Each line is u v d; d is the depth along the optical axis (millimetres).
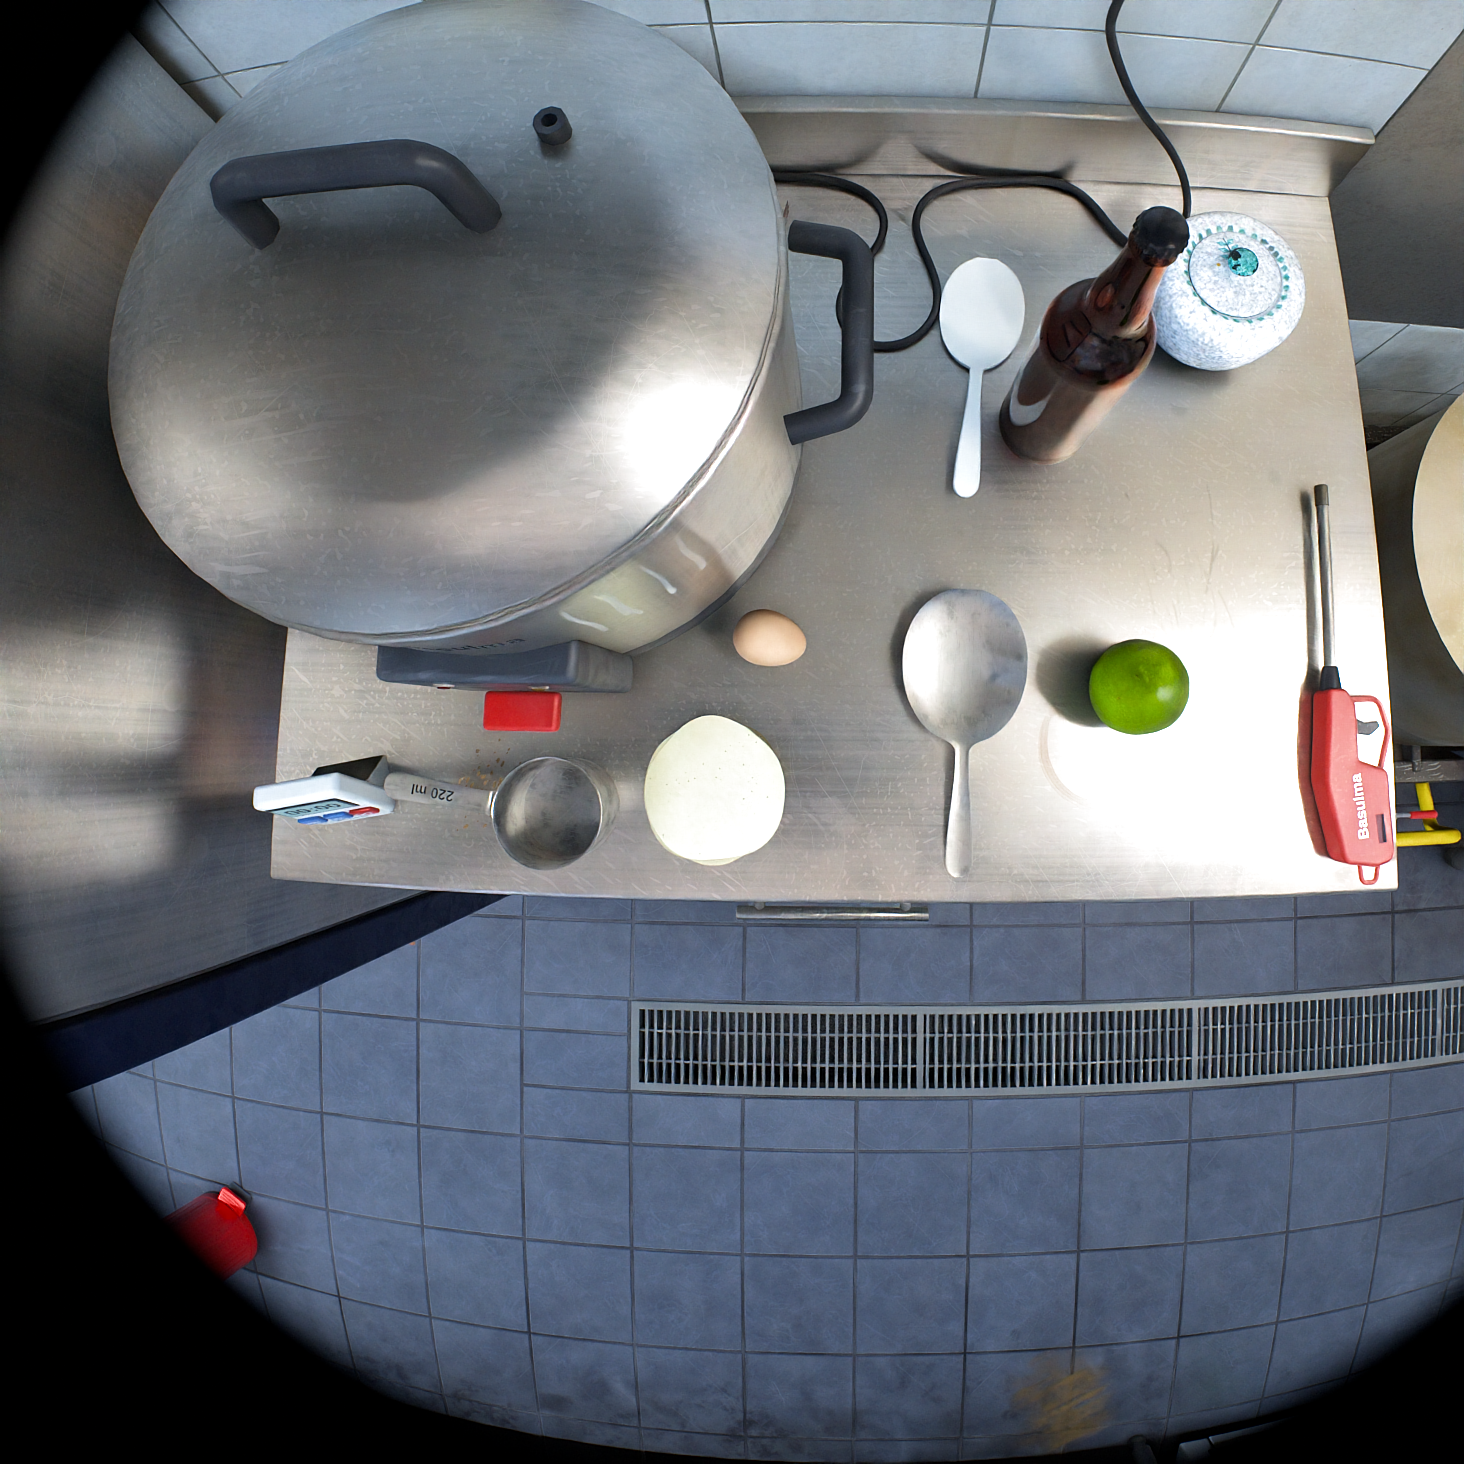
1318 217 684
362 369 333
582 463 347
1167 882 597
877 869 598
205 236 350
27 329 418
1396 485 795
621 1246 1313
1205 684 620
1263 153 635
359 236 334
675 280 356
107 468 500
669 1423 1253
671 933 1399
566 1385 1264
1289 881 596
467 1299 1290
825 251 451
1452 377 1077
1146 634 626
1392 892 1408
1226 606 629
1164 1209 1321
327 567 344
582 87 365
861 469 646
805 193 684
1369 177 676
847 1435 1252
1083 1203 1325
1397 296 875
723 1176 1333
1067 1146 1342
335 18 507
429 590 348
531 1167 1333
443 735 613
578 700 618
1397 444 849
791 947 1396
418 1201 1319
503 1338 1278
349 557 342
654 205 357
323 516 337
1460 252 777
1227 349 592
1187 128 613
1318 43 532
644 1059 1369
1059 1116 1350
